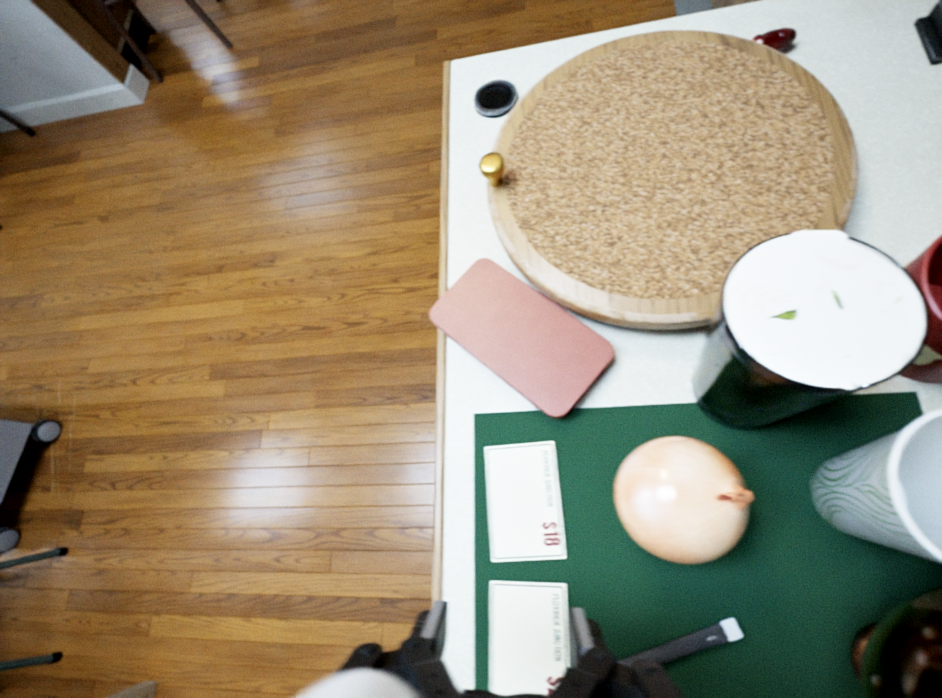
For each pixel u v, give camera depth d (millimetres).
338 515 1257
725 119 371
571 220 371
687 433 336
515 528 338
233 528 1309
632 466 282
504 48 1647
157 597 1289
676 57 398
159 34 2084
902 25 404
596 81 407
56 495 1456
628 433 344
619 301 343
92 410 1527
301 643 1176
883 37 404
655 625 305
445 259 424
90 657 1275
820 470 303
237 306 1538
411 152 1588
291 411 1380
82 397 1552
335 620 1177
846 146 344
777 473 317
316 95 1765
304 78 1807
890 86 389
